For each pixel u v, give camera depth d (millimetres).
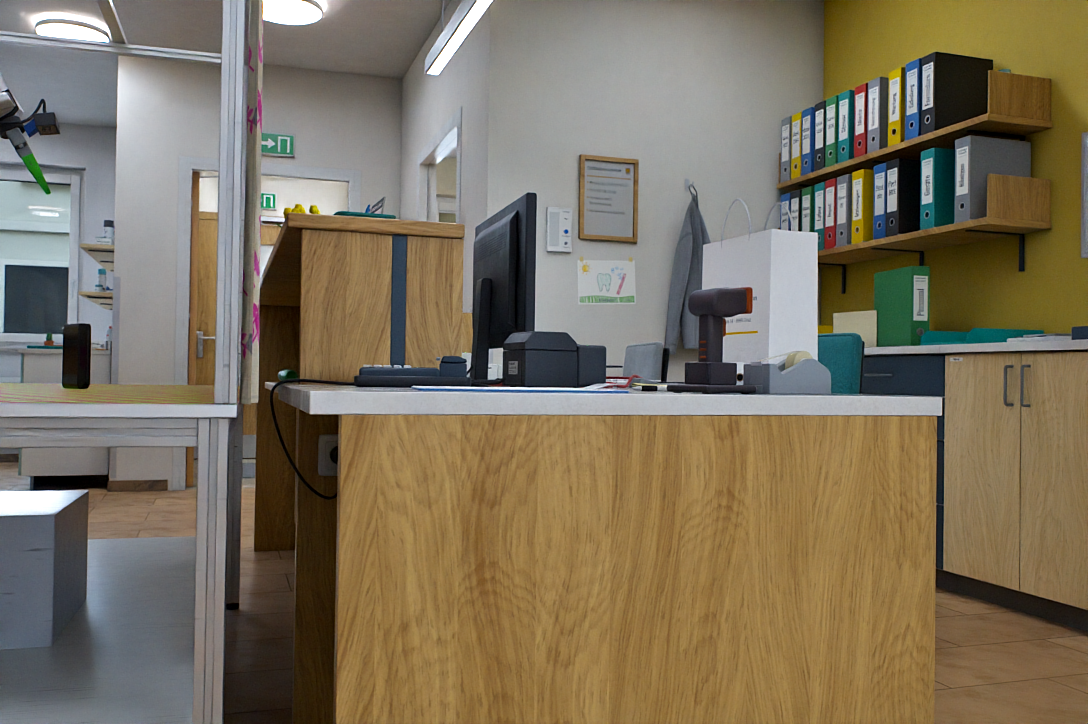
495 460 1298
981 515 3291
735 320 1848
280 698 2242
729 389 1496
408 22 5540
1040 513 3055
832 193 4385
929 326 3788
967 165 3589
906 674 1506
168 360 6117
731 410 1413
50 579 1830
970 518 3338
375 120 6549
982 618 3107
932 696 1522
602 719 1344
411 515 1261
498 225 2372
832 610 1465
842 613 1470
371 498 1245
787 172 4746
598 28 4592
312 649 1901
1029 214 3553
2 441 1244
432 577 1269
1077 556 2920
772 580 1432
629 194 4624
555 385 1893
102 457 6136
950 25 4117
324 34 5757
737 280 1848
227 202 1323
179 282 6137
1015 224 3532
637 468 1364
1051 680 2467
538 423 1318
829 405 1467
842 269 4782
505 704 1299
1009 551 3171
